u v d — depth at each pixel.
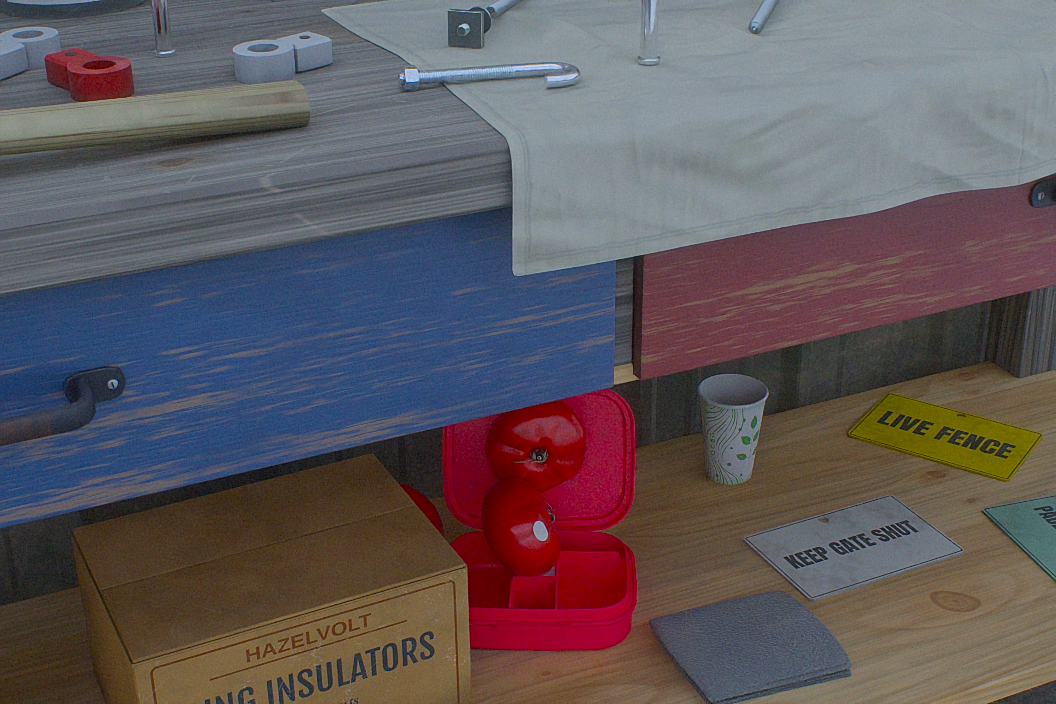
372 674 1.402
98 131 0.934
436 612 1.407
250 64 1.080
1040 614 1.600
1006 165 1.142
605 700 1.487
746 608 1.579
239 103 0.971
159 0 1.131
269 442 1.031
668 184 1.029
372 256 1.008
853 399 2.011
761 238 1.135
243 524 1.461
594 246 1.023
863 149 1.084
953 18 1.192
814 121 1.060
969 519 1.759
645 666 1.532
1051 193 1.234
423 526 1.455
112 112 0.938
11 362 0.935
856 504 1.783
